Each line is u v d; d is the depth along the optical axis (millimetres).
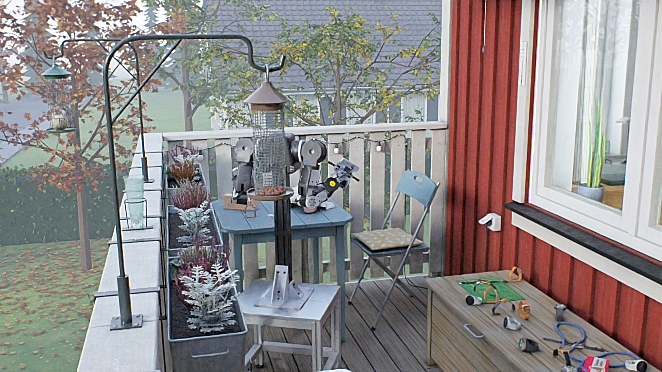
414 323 3890
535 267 3433
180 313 1649
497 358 2647
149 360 1159
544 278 3313
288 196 1302
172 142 3960
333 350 3254
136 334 1262
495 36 3659
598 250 2785
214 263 1697
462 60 4074
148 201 2310
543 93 3321
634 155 2691
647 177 2624
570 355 2485
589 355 2500
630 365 2366
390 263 4494
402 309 4093
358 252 4415
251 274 4262
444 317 3159
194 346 1446
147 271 1608
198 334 1529
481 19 3797
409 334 3746
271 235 3409
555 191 3273
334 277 4411
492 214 3759
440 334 3222
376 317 3980
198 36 1226
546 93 3295
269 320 2888
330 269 4391
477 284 3109
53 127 2500
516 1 3446
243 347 1478
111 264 1661
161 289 2472
